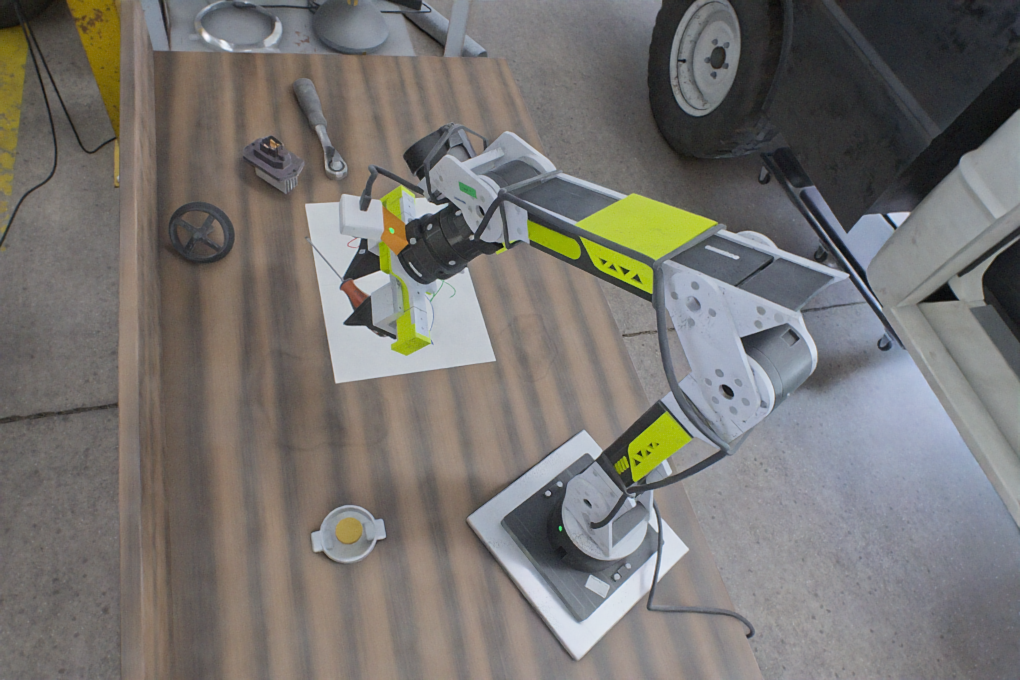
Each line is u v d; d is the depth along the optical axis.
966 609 1.843
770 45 2.045
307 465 0.740
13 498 1.426
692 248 0.427
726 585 1.712
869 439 2.083
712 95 2.426
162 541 0.629
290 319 0.831
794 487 1.922
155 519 0.613
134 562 0.543
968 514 2.020
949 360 1.625
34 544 1.390
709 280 0.388
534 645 0.696
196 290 0.821
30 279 1.700
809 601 1.743
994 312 1.587
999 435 1.531
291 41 1.498
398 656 0.660
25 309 1.655
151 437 0.645
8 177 1.843
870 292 2.354
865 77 1.629
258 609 0.652
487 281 0.937
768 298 0.374
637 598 0.736
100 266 1.767
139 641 0.514
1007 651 1.803
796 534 1.841
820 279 0.385
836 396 2.145
